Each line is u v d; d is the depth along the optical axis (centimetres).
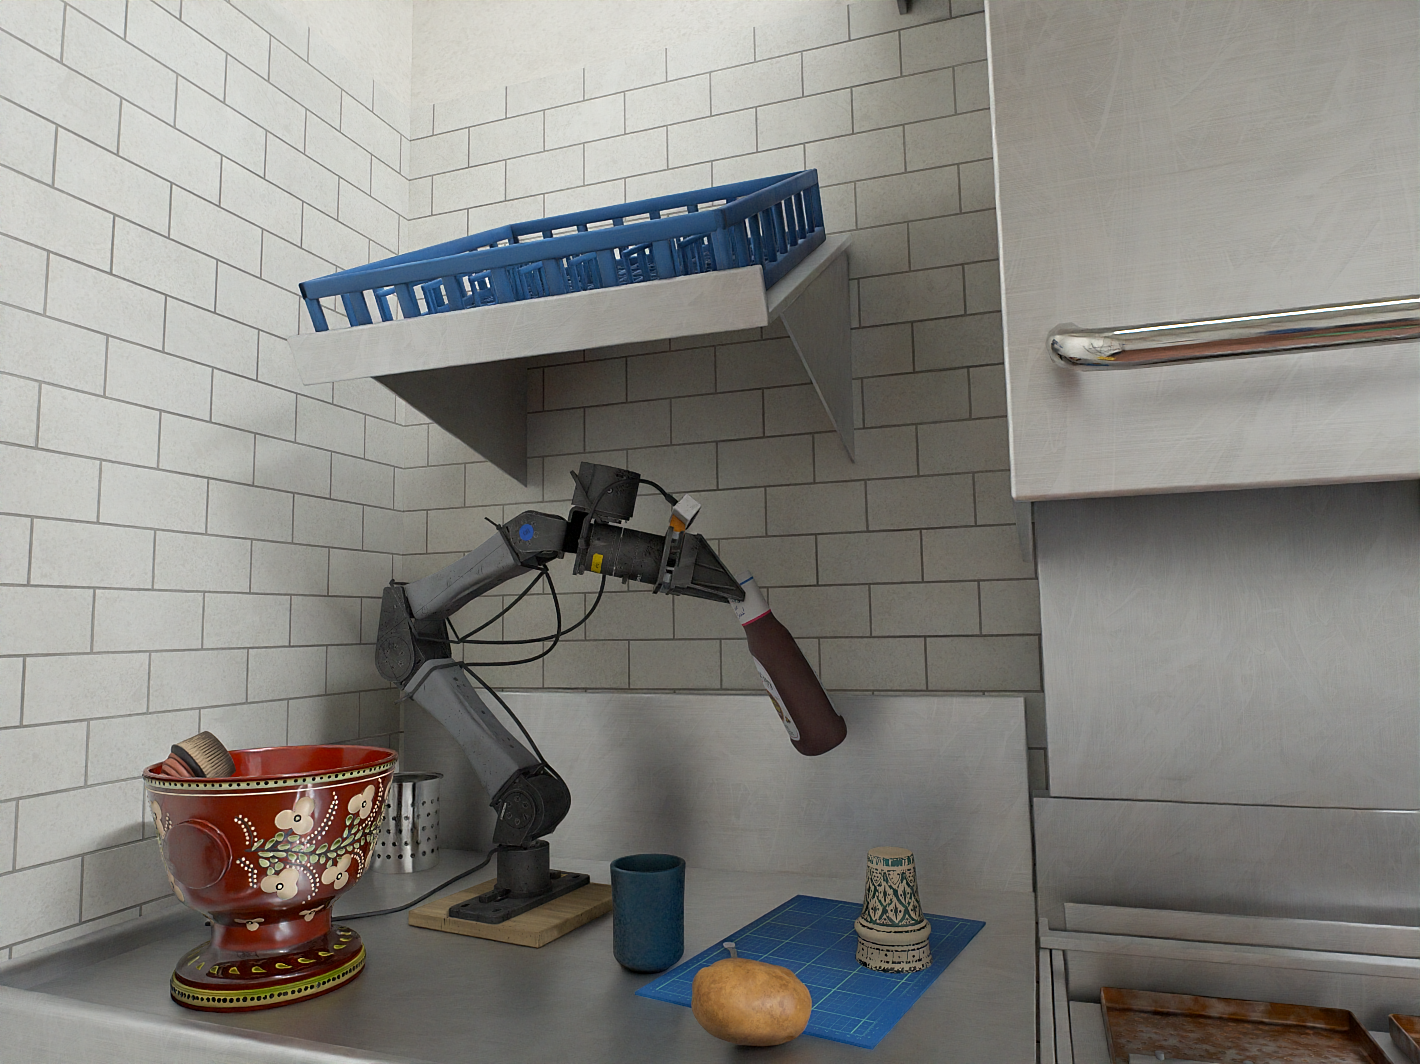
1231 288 55.3
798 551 134.4
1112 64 58.8
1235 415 54.6
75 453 103.7
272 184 133.7
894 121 135.4
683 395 142.7
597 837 138.6
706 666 137.5
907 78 135.3
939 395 129.7
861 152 136.7
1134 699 111.2
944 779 122.7
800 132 140.2
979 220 130.0
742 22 145.1
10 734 95.5
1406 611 102.7
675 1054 75.0
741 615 113.4
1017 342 59.2
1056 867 112.4
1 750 94.6
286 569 132.7
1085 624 113.8
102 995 88.6
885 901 92.5
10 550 96.5
